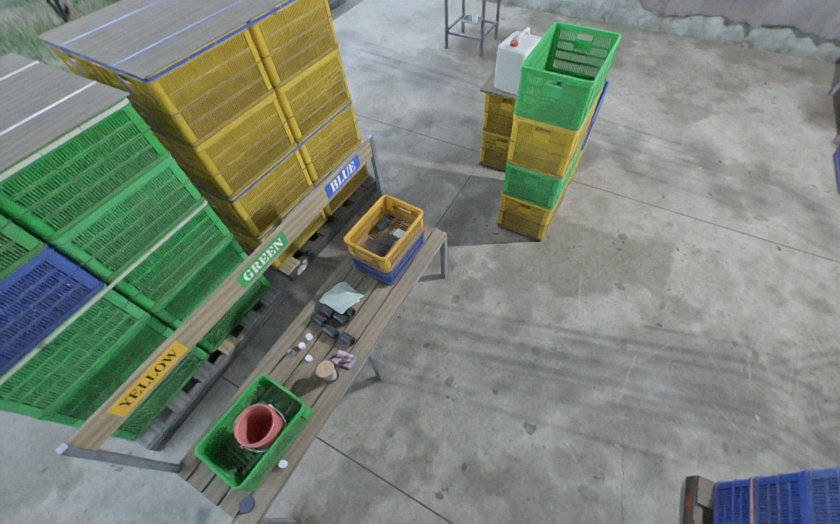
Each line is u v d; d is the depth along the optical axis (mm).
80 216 1521
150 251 1832
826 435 2175
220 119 1954
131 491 2130
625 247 2992
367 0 5901
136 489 2135
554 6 5349
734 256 2908
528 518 1996
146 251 1813
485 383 2412
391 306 2166
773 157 3532
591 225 3133
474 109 4133
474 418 2292
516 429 2249
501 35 5092
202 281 2175
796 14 4229
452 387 2404
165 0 2034
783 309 2638
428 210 3292
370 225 2288
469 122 4001
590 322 2631
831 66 4386
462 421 2285
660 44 4810
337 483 2118
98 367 1812
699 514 1901
